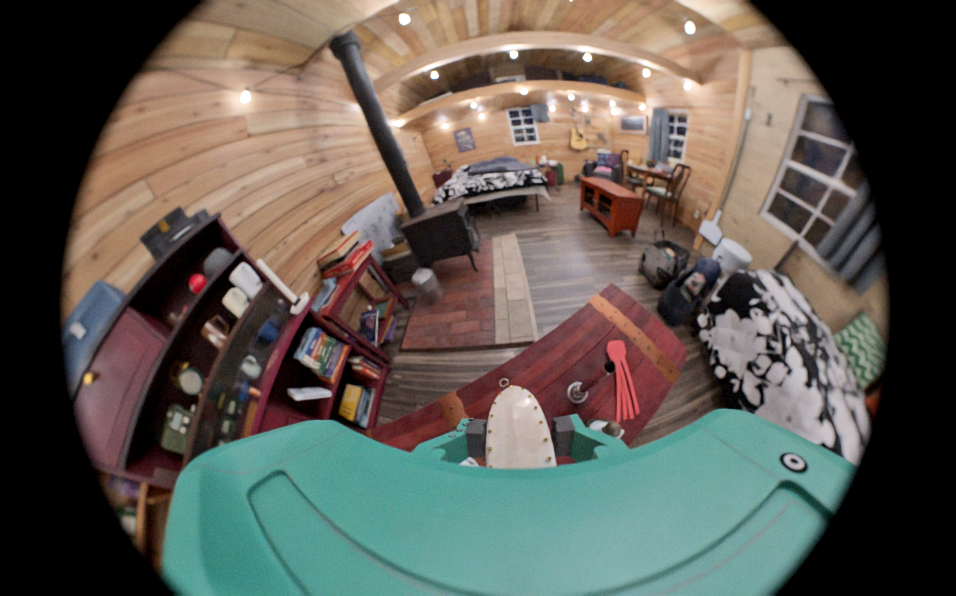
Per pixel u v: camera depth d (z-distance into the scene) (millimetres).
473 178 2022
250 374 318
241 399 235
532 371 410
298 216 698
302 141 491
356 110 776
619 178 2048
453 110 1685
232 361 283
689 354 548
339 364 727
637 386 287
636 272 1075
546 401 352
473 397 406
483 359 1019
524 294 1238
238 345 333
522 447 63
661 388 251
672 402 468
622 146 1794
